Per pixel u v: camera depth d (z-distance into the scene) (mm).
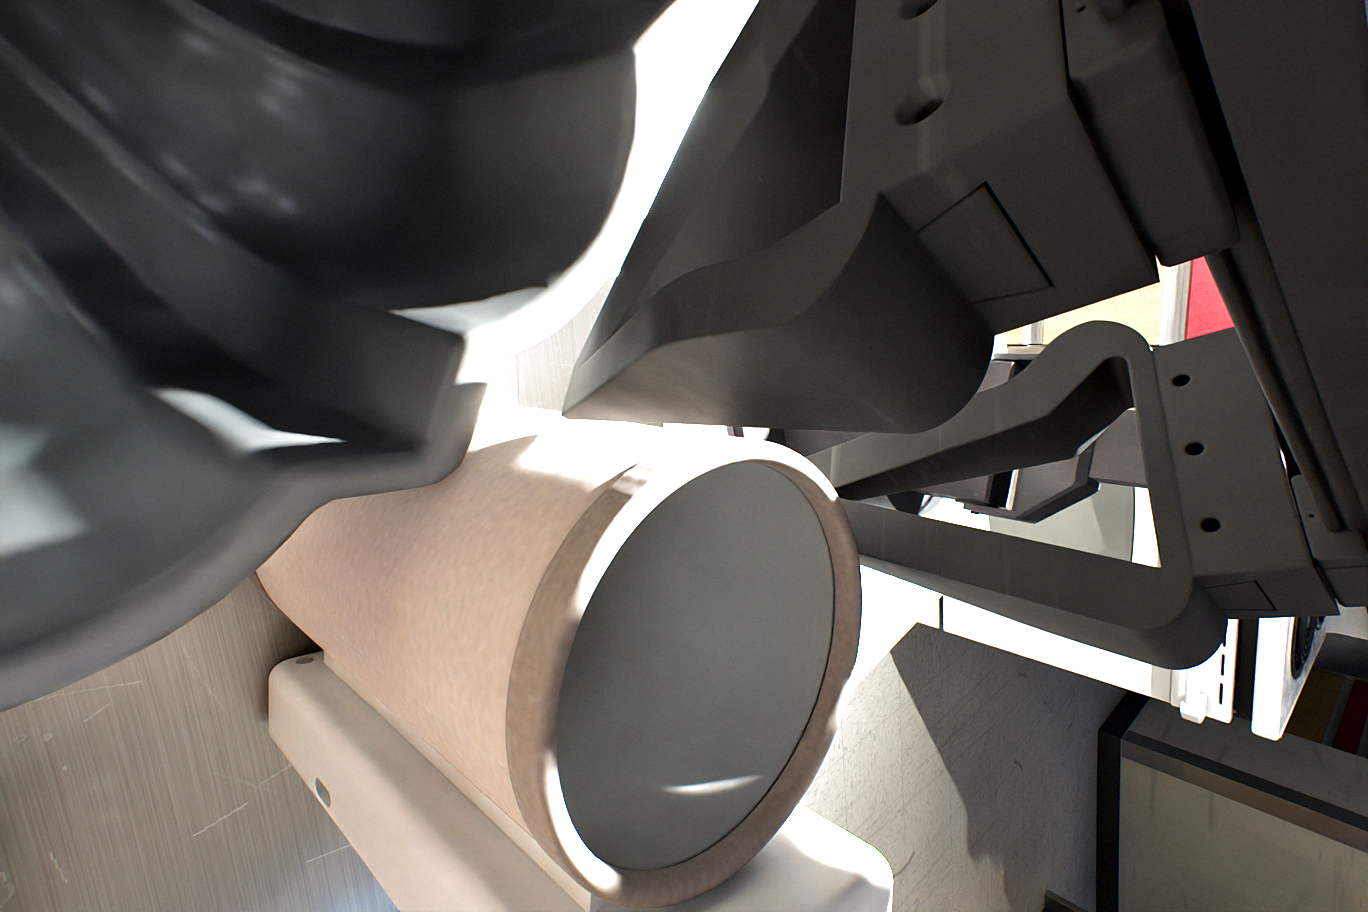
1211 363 113
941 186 50
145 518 106
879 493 144
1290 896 3345
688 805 126
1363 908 3176
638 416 101
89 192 155
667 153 426
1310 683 4277
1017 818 3107
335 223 172
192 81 164
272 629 190
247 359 156
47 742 164
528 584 94
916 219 53
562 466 108
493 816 127
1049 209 51
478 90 157
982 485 454
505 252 143
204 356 153
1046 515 448
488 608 97
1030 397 127
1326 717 3990
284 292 156
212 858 188
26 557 103
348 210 173
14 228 145
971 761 2735
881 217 52
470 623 99
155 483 113
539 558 95
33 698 87
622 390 90
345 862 210
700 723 142
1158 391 116
